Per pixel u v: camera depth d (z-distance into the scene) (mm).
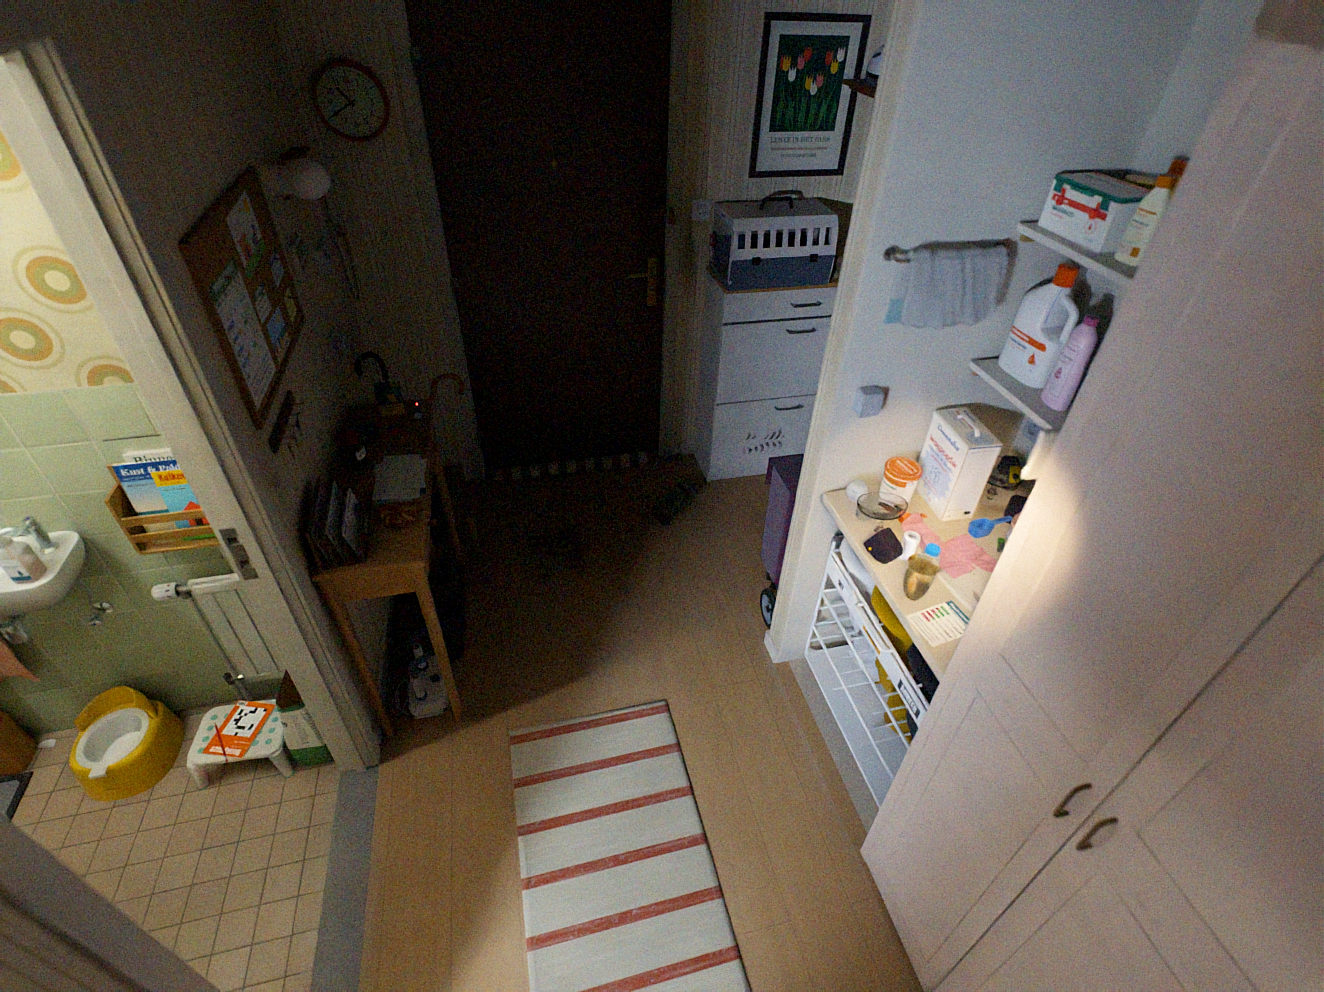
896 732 2287
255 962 1832
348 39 2276
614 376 3335
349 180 2534
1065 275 1662
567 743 2358
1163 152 1592
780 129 2790
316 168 1924
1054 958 1298
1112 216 1465
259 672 2312
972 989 1585
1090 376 1049
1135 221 1427
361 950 1862
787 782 2281
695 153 2776
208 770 2243
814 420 2038
